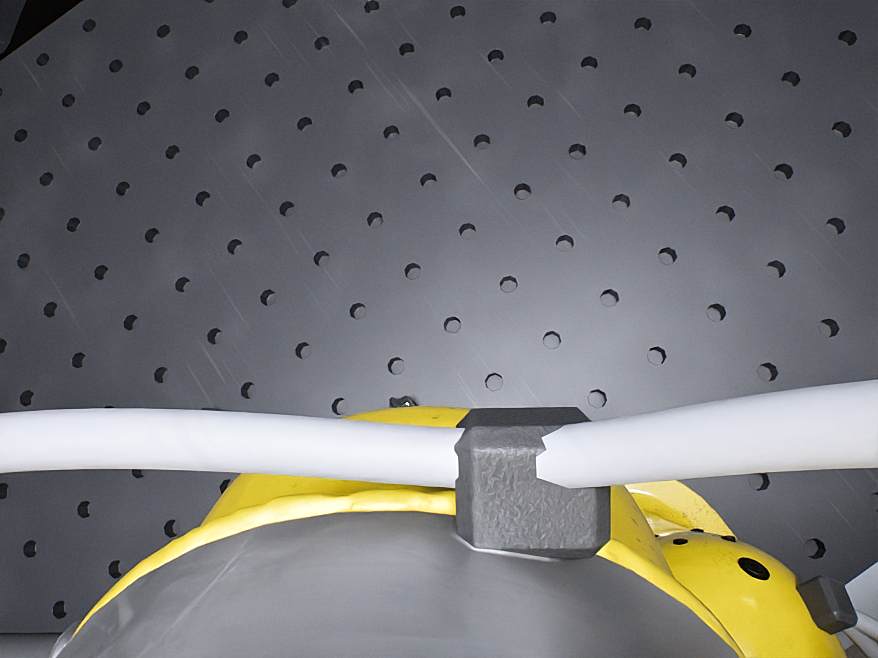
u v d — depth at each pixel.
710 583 0.172
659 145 0.478
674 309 0.455
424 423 0.099
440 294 0.481
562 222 0.478
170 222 0.524
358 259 0.495
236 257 0.510
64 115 0.559
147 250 0.523
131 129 0.546
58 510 0.492
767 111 0.472
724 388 0.440
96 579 0.477
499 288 0.475
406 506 0.055
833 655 0.168
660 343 0.452
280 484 0.089
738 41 0.485
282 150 0.522
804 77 0.472
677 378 0.446
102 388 0.505
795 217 0.455
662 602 0.053
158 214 0.527
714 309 0.462
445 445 0.051
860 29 0.473
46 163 0.552
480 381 0.464
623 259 0.466
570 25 0.507
